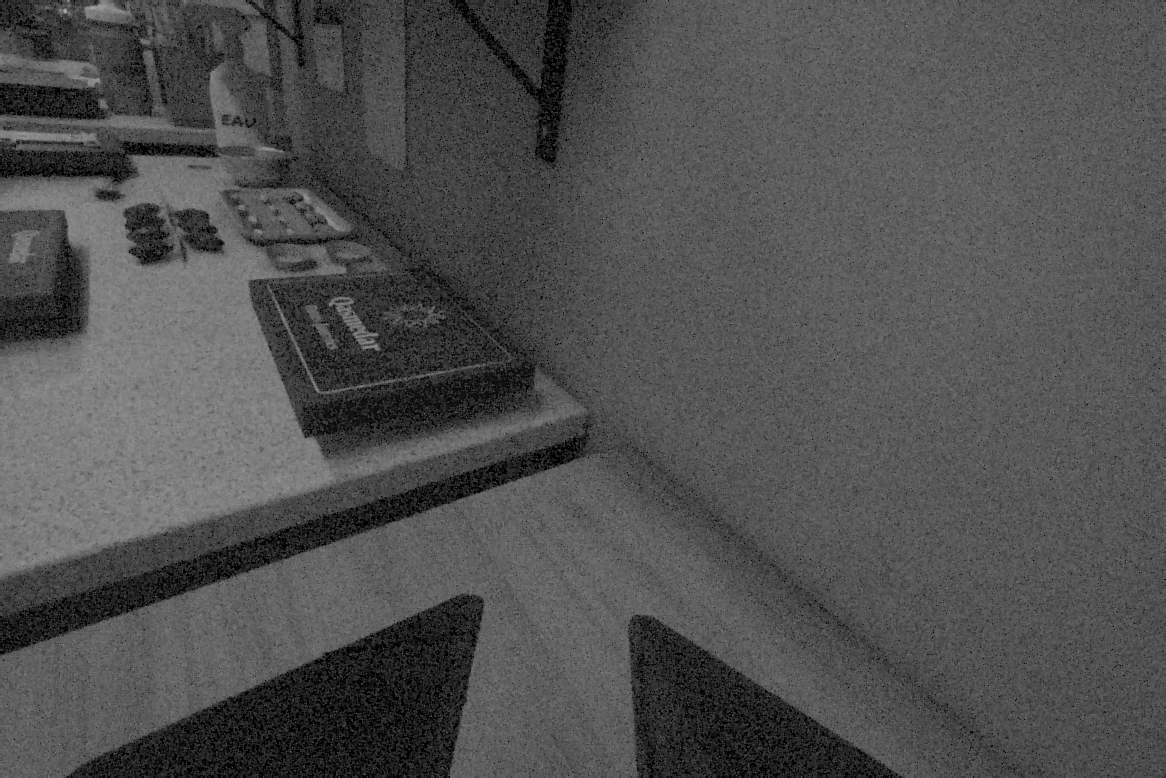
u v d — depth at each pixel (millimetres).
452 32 546
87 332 458
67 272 548
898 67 242
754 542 356
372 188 815
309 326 419
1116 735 223
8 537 281
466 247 605
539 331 517
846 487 298
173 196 810
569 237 454
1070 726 236
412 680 63
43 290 433
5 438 340
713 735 61
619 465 403
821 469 308
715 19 309
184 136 1053
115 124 999
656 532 348
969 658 263
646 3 346
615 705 249
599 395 460
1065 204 206
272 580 280
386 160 741
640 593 305
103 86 1072
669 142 352
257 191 850
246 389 420
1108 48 190
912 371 260
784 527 335
